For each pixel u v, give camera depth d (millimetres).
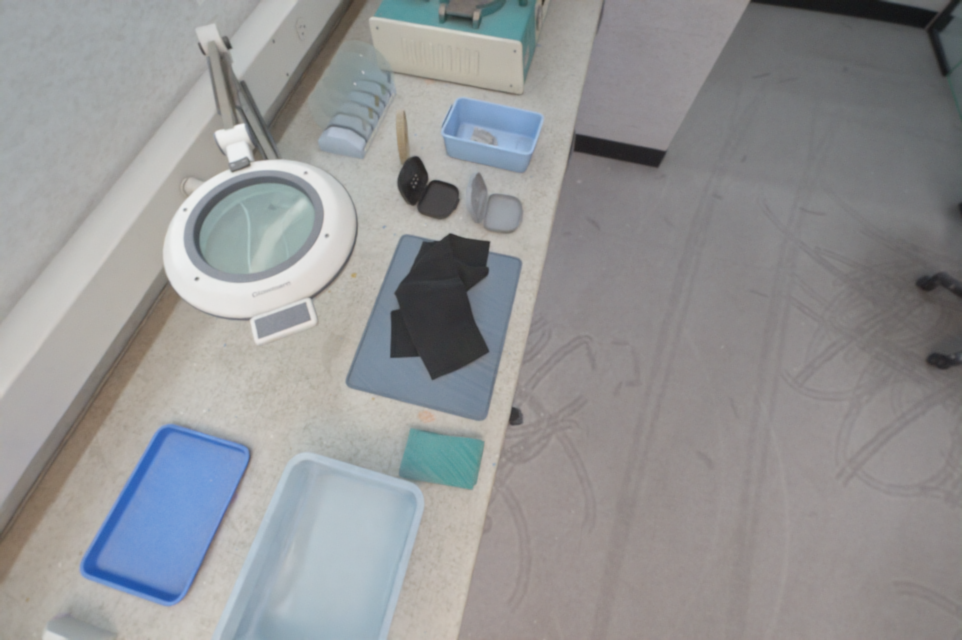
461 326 693
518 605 1288
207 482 601
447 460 589
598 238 1855
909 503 1402
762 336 1655
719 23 1440
